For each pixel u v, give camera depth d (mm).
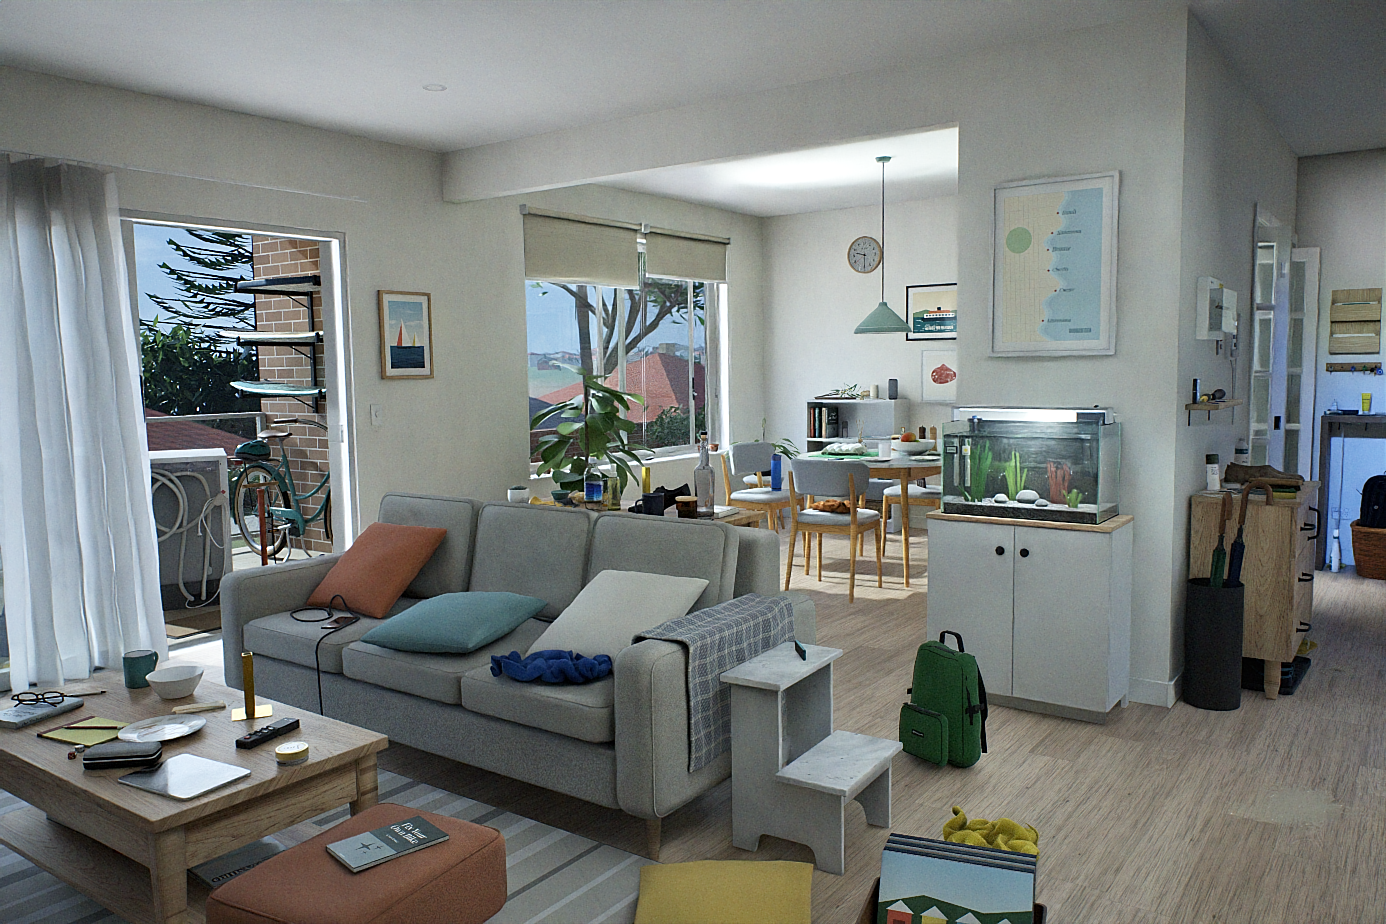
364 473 5829
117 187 4683
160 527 5827
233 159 5124
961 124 4329
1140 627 4080
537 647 3217
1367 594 5883
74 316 4524
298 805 2478
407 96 4884
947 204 8103
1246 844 2891
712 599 3291
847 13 3814
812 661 2979
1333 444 6733
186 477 5892
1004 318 4265
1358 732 3735
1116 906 2574
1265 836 2937
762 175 7071
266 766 2444
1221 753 3557
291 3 3624
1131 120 3945
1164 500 3990
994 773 3414
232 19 3780
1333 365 6684
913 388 8397
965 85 4306
